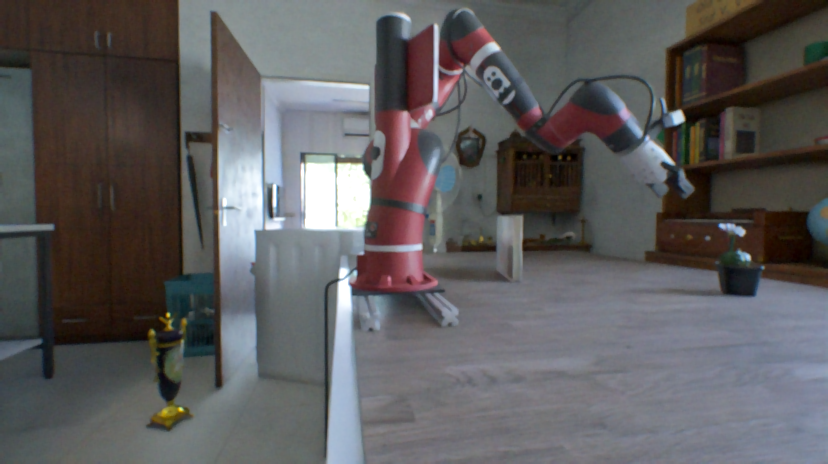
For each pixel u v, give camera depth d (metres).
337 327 0.639
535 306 0.783
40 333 2.585
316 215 6.988
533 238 3.225
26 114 2.542
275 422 1.677
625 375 0.443
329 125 6.395
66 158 2.579
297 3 2.848
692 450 0.300
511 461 0.286
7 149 2.529
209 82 2.751
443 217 3.125
